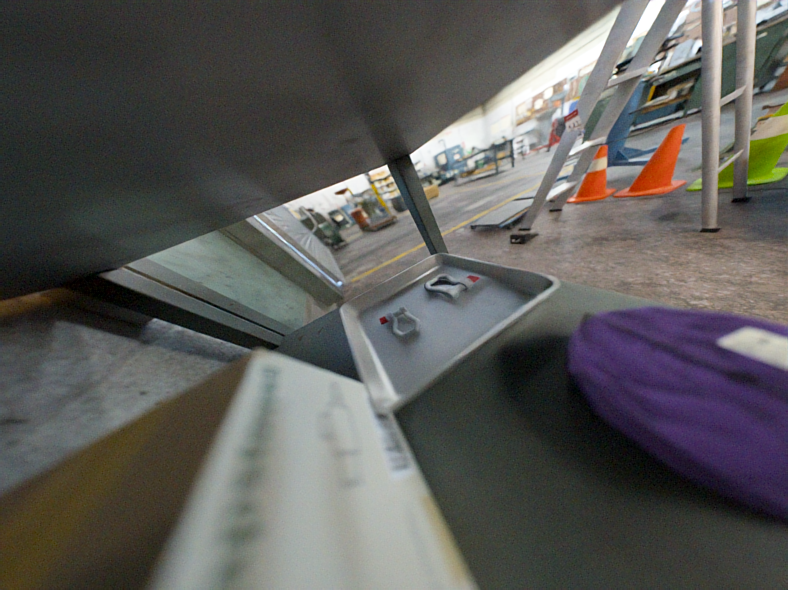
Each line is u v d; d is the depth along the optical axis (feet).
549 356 0.510
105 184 0.213
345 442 0.302
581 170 3.713
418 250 5.965
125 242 0.445
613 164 5.082
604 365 0.348
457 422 0.456
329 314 1.218
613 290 2.178
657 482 0.293
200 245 2.271
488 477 0.361
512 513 0.316
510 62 0.343
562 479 0.328
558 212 4.599
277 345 1.087
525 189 7.732
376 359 0.720
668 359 0.321
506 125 25.053
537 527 0.297
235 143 0.238
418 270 1.170
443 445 0.427
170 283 1.003
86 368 0.564
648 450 0.316
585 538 0.275
